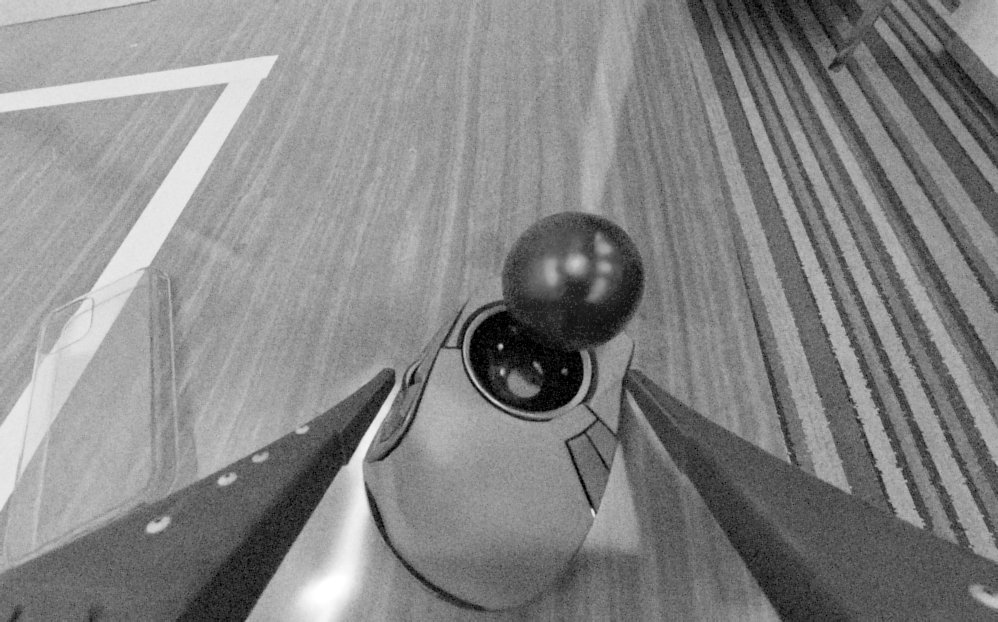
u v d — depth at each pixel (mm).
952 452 677
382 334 182
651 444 140
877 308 813
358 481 152
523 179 214
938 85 1067
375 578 135
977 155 944
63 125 337
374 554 139
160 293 219
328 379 175
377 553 139
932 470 669
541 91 248
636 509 132
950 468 667
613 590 122
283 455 81
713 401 144
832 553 54
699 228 180
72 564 54
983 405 701
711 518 127
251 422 171
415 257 200
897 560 52
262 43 348
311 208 232
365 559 138
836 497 65
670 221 185
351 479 152
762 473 72
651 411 108
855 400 739
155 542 58
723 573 120
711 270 169
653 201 192
